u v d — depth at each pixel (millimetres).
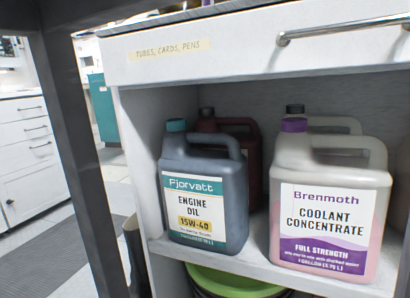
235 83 738
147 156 579
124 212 1756
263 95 716
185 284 792
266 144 758
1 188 1505
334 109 652
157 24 387
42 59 314
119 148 3466
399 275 196
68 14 266
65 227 1628
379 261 496
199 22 359
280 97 698
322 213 427
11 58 1867
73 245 1435
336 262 446
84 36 5733
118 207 1834
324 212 425
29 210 1664
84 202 370
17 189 1590
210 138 521
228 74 366
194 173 511
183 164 522
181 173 527
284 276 465
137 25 401
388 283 446
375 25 247
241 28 339
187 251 550
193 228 560
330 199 414
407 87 576
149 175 590
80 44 5855
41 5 285
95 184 380
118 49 430
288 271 464
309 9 300
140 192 563
